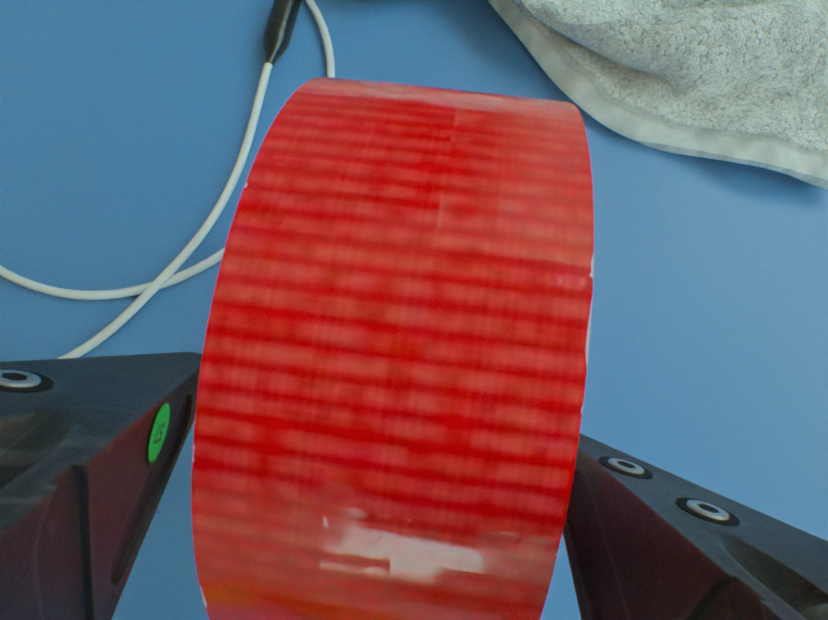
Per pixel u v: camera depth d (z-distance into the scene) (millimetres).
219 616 89
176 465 195
